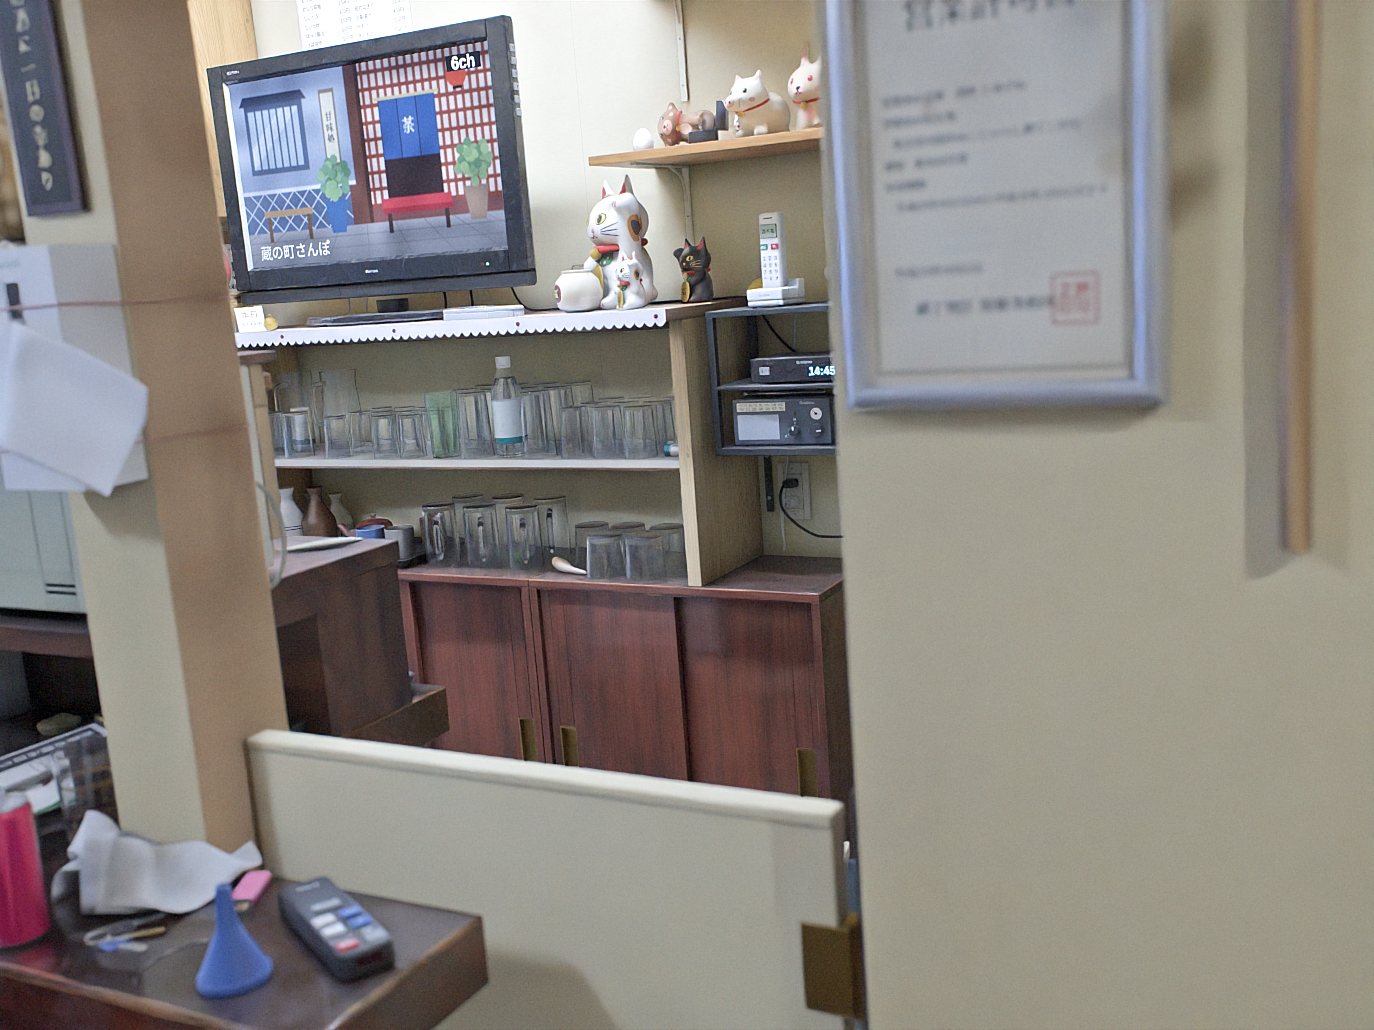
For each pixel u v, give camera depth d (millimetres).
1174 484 891
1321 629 866
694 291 2715
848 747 2689
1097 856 965
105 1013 1164
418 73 2768
